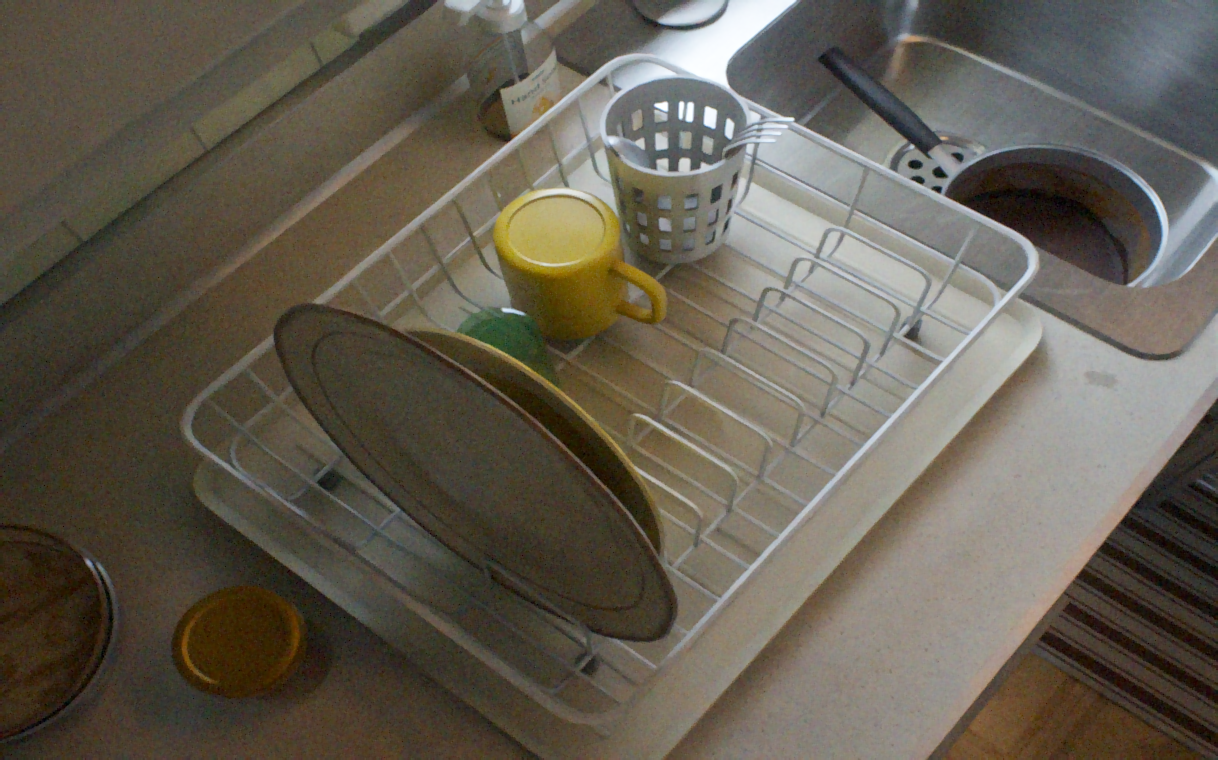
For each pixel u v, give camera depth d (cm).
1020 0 105.1
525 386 55.5
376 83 82.6
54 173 27.6
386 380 57.2
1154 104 105.2
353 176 86.9
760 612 69.3
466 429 55.3
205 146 75.4
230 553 73.1
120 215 73.7
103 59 26.4
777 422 75.2
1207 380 75.7
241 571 72.5
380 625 69.5
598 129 88.1
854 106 111.7
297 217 85.3
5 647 68.4
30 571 69.6
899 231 82.0
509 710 67.2
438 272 81.1
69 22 25.0
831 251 78.8
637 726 66.5
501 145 87.8
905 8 111.5
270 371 79.3
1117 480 72.7
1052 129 109.3
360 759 66.7
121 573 72.8
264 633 61.5
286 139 79.2
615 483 57.9
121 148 30.4
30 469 76.5
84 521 74.6
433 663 68.4
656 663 68.1
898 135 109.8
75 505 75.1
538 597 61.7
